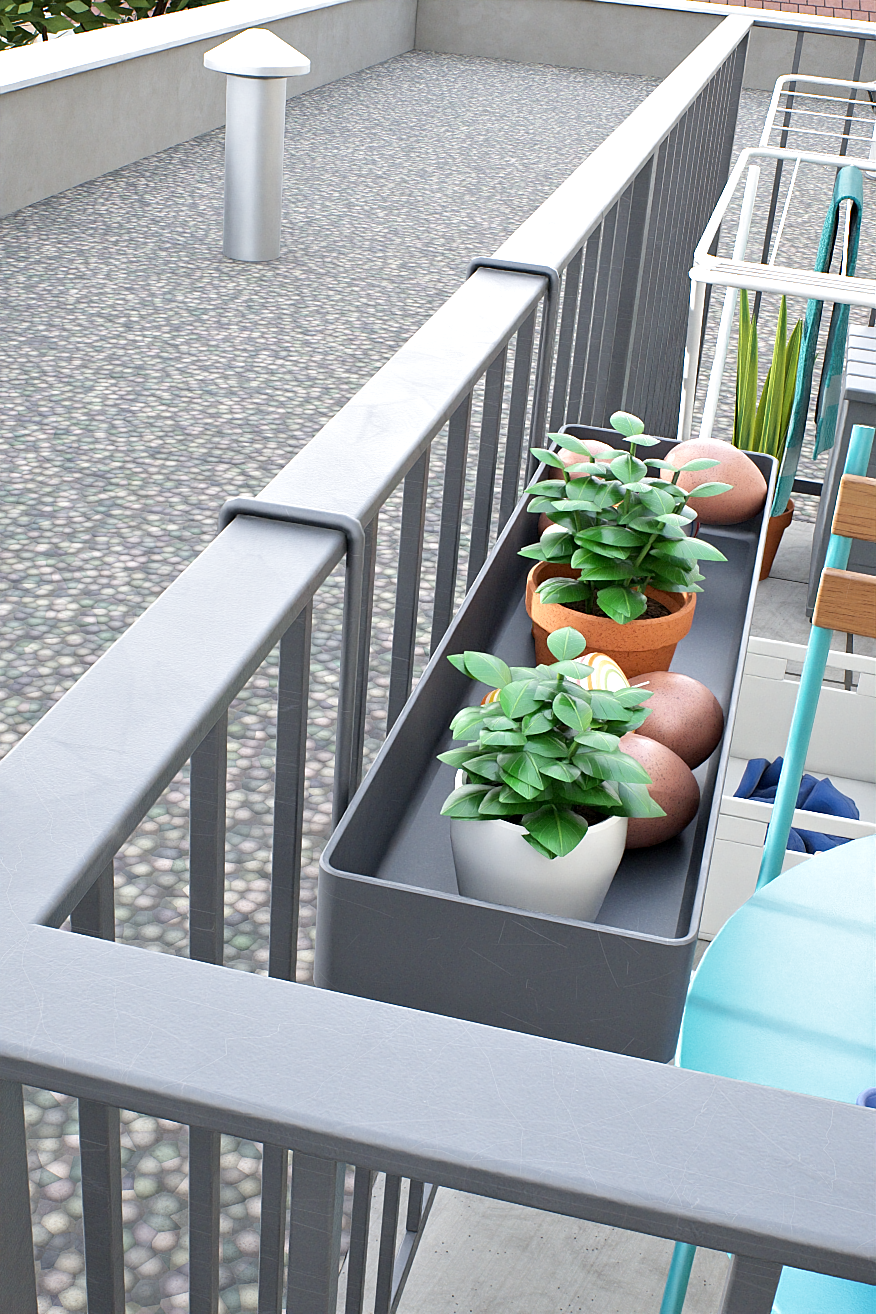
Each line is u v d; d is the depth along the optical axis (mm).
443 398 859
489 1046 409
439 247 5408
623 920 784
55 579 2927
